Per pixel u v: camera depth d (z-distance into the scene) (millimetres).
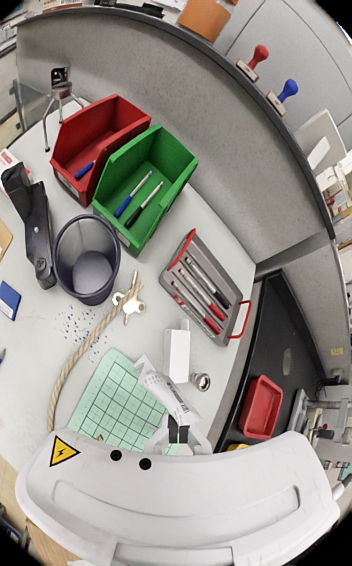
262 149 245
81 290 240
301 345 506
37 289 209
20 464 98
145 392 248
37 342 191
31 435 137
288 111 241
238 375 361
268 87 231
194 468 62
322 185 1817
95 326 243
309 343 493
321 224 244
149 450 82
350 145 146
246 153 272
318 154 172
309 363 536
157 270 314
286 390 402
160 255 324
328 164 176
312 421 389
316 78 115
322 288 335
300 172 218
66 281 187
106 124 306
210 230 402
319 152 169
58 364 200
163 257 326
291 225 307
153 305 295
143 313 283
